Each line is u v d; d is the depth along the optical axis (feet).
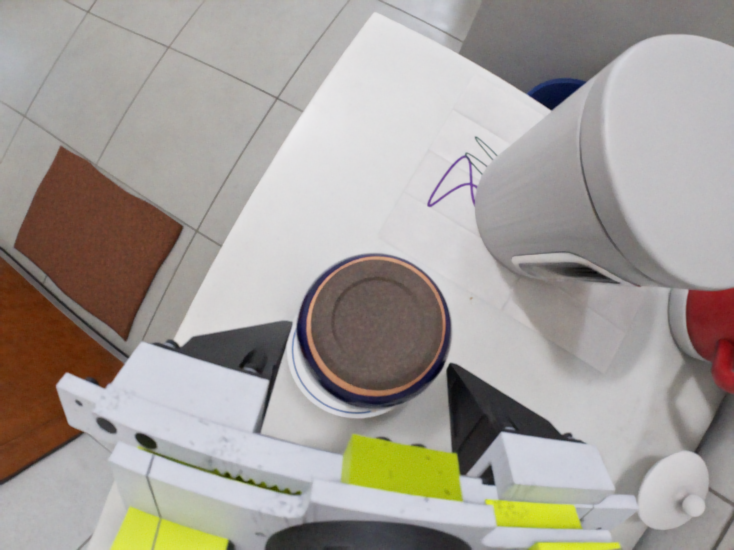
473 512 0.270
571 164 0.549
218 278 1.095
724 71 0.447
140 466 0.254
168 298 3.541
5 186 3.503
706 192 0.440
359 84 1.097
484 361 1.106
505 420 0.460
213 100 3.534
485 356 1.106
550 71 2.539
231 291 1.096
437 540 0.254
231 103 3.536
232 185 3.544
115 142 3.523
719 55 0.451
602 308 1.109
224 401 0.337
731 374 0.751
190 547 0.276
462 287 1.104
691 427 1.118
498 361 1.106
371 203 1.099
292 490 0.301
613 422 1.113
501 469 0.376
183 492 0.257
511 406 0.495
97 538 1.094
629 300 1.110
